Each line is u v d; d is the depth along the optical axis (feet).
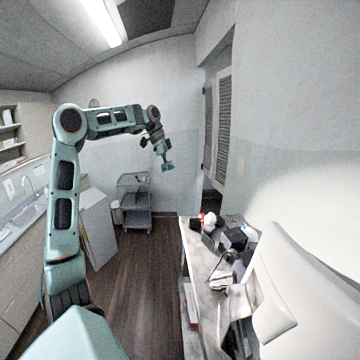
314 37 1.150
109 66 5.299
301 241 1.242
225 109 3.017
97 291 4.339
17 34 2.279
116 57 5.066
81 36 3.288
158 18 3.128
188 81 4.561
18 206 4.759
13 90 4.355
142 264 4.982
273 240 0.680
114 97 5.766
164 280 4.205
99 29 3.222
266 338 0.656
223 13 2.165
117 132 1.326
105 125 1.038
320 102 1.098
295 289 0.537
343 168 1.020
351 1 1.049
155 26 3.489
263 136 1.630
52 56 3.681
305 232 1.210
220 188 3.730
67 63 4.529
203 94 4.465
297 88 1.213
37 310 3.766
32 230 3.939
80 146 0.967
